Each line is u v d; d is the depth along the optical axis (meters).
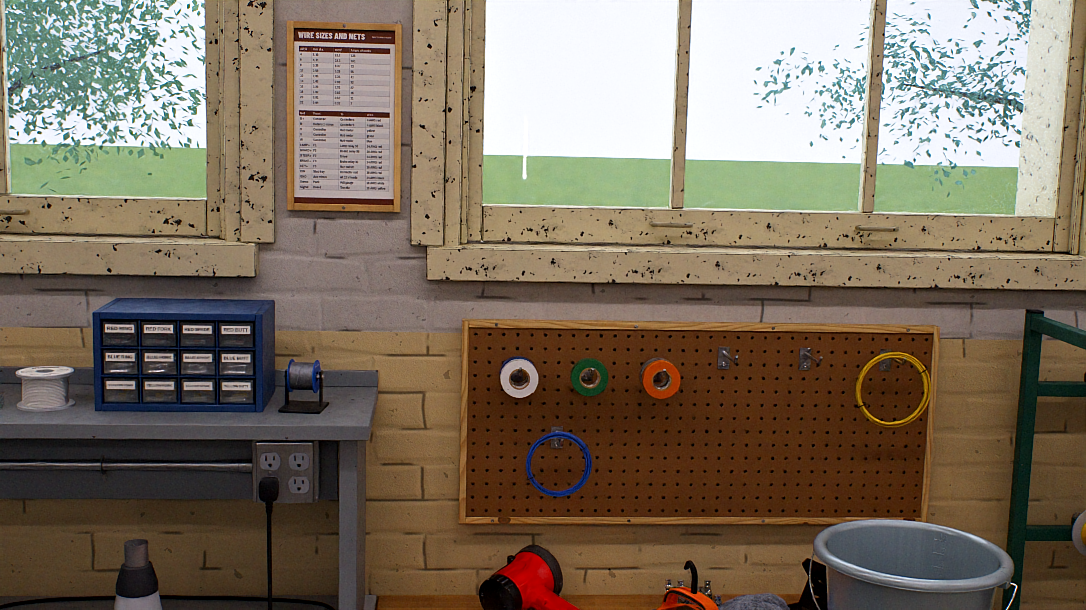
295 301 2.307
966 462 2.448
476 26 2.313
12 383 2.277
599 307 2.351
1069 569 2.496
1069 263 2.370
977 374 2.424
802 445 2.389
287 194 2.265
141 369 2.094
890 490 2.415
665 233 2.394
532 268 2.296
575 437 2.303
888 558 2.044
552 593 2.281
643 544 2.423
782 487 2.398
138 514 2.342
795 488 2.400
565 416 2.347
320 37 2.236
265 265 2.294
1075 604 2.508
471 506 2.358
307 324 2.315
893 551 2.043
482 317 2.337
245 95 2.233
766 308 2.375
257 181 2.256
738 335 2.349
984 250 2.447
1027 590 2.496
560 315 2.347
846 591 1.866
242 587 2.377
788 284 2.335
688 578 2.440
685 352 2.346
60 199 2.302
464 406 2.327
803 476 2.398
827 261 2.335
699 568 2.439
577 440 2.301
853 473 2.405
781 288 2.371
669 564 2.433
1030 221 2.444
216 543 2.361
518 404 2.337
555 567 2.338
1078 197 2.422
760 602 1.792
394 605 2.346
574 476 2.365
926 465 2.410
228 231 2.280
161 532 2.350
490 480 2.354
